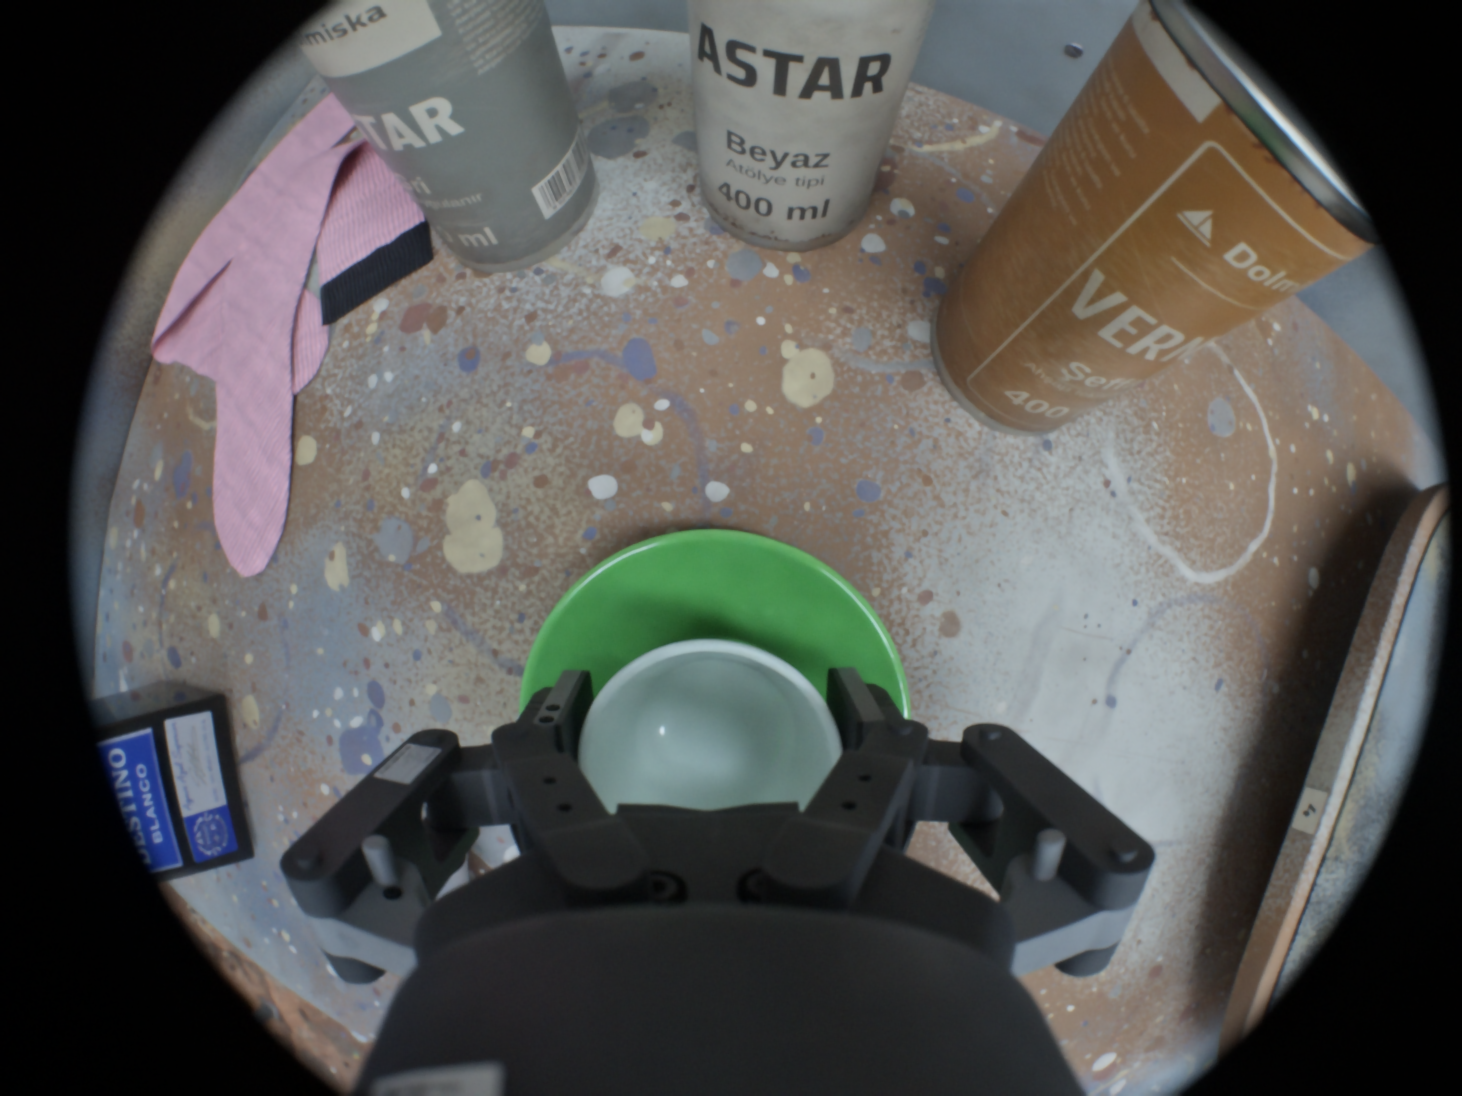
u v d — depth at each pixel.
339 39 0.076
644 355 0.212
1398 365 0.209
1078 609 0.211
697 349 0.214
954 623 0.208
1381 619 0.144
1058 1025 0.195
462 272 0.213
